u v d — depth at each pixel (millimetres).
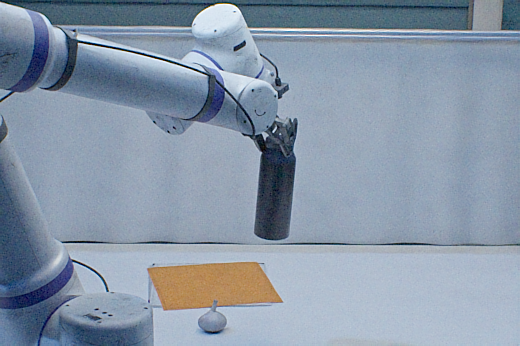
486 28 3372
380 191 3304
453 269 3162
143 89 2019
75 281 2176
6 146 2025
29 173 3267
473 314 2872
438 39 3165
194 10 3353
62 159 3260
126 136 3239
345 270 3142
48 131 3233
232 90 2154
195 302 2904
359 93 3232
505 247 3335
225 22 2304
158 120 2315
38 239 2100
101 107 3224
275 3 3347
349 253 3268
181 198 3294
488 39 3167
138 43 3178
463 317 2853
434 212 3328
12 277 2102
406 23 3375
